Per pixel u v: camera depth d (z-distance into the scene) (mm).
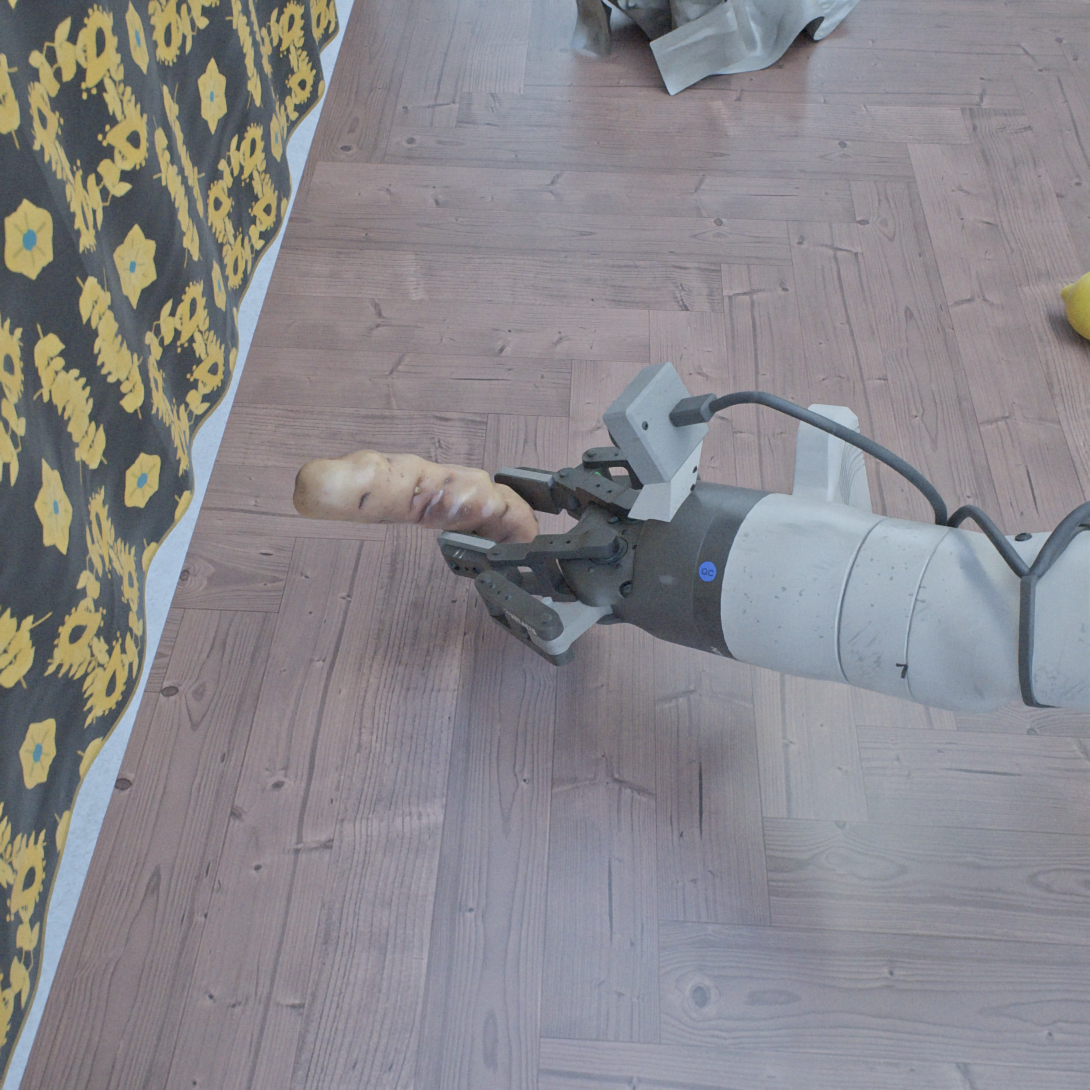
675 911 514
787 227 825
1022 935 509
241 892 518
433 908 514
